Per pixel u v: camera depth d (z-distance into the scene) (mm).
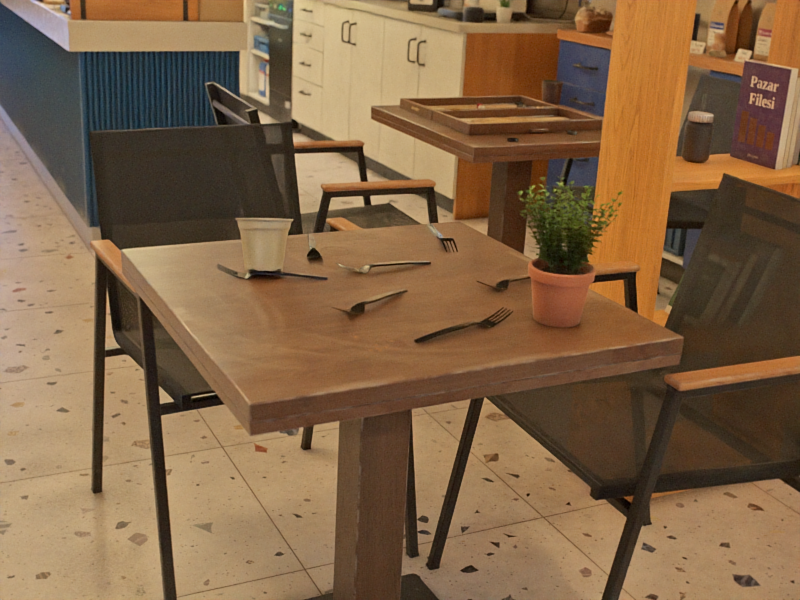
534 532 2483
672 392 1697
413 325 1599
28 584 2195
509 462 2802
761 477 1905
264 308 1636
